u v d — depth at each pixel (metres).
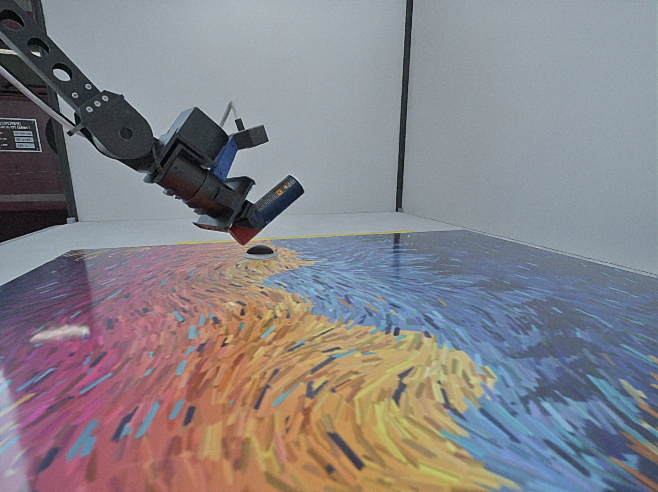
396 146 1.428
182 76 1.152
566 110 0.738
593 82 0.681
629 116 0.624
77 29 1.047
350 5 1.254
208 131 0.470
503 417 0.248
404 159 1.429
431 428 0.237
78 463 0.208
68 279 0.553
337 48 1.274
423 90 1.263
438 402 0.264
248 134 0.484
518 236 0.880
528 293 0.500
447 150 1.145
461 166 1.080
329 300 0.469
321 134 1.328
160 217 1.230
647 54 0.593
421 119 1.287
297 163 1.326
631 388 0.283
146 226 1.073
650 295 0.495
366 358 0.325
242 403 0.262
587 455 0.216
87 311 0.429
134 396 0.269
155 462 0.209
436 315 0.422
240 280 0.551
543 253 0.743
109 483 0.195
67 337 0.363
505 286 0.529
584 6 0.690
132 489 0.191
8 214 1.438
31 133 1.371
